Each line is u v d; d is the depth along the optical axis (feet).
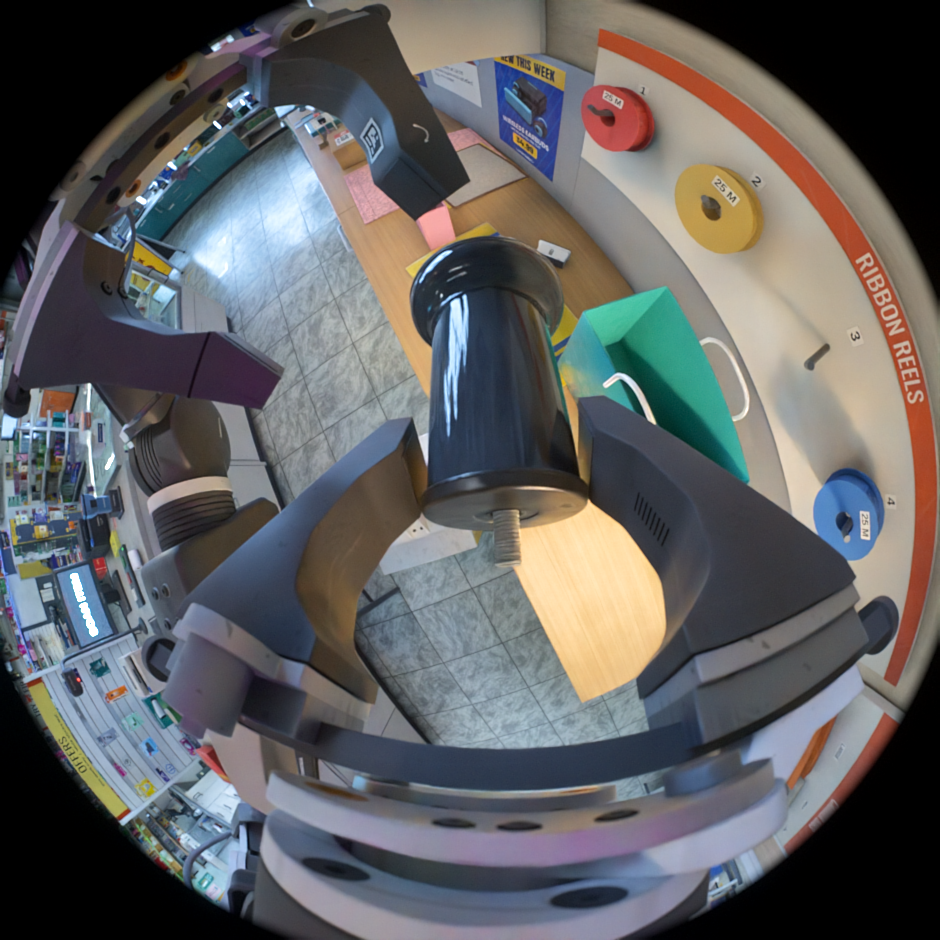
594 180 1.009
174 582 0.532
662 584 0.197
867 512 0.339
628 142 0.532
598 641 1.481
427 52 0.375
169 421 0.622
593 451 0.260
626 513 0.245
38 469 3.741
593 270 1.428
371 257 1.586
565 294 1.456
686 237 0.771
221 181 5.401
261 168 5.101
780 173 0.215
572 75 0.465
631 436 0.223
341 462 0.268
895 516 0.257
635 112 0.393
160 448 0.617
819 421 0.572
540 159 1.204
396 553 3.072
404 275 1.562
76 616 1.193
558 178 1.230
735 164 0.330
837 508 0.472
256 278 4.997
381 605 4.758
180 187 4.289
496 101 0.960
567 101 0.643
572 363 1.230
